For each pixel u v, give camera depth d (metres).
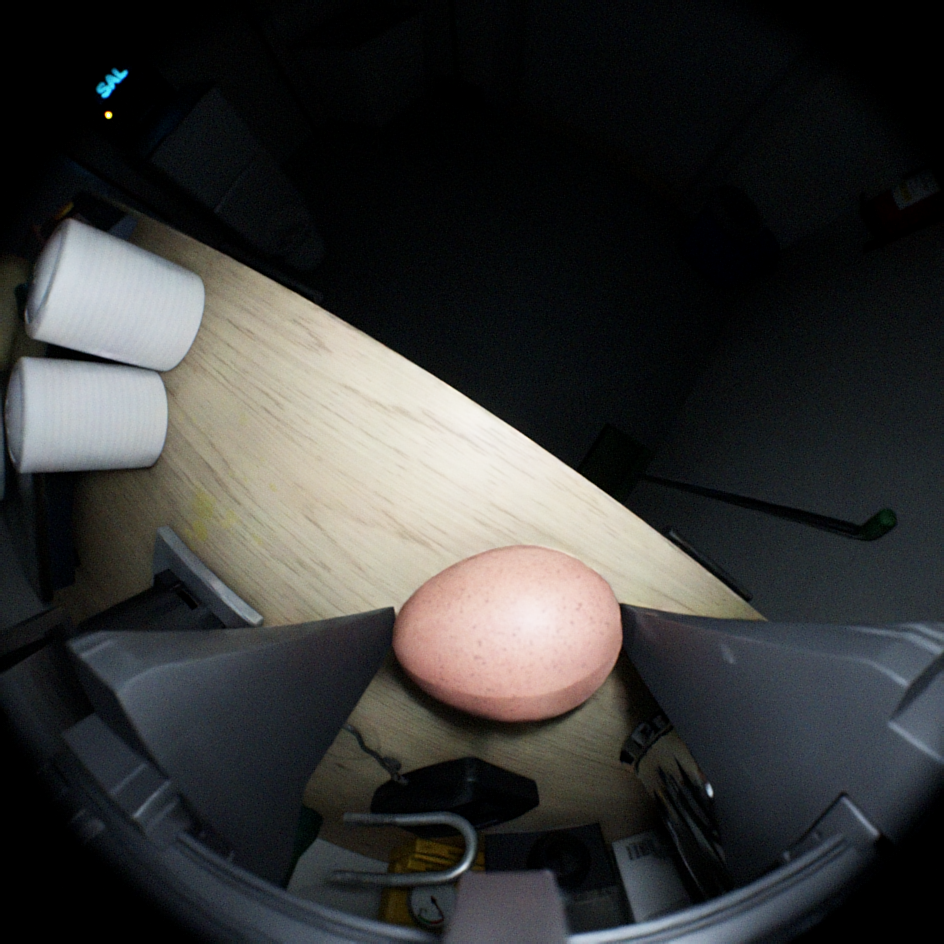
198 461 0.106
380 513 0.111
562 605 0.065
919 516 0.160
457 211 0.870
